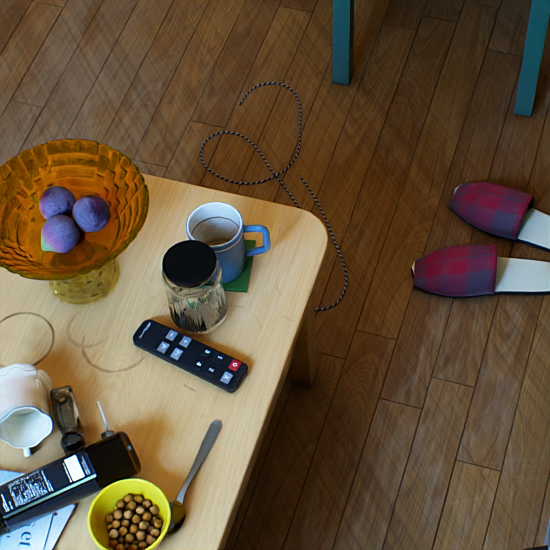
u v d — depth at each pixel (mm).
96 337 1725
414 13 2599
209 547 1543
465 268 2165
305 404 2096
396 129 2424
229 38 2589
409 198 2328
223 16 2627
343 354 2146
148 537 1523
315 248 1789
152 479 1599
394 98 2470
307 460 2038
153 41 2598
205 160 2408
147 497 1561
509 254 2244
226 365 1668
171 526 1559
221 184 2372
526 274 2202
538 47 2283
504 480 1998
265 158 2402
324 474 2022
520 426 2050
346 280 2228
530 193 2318
